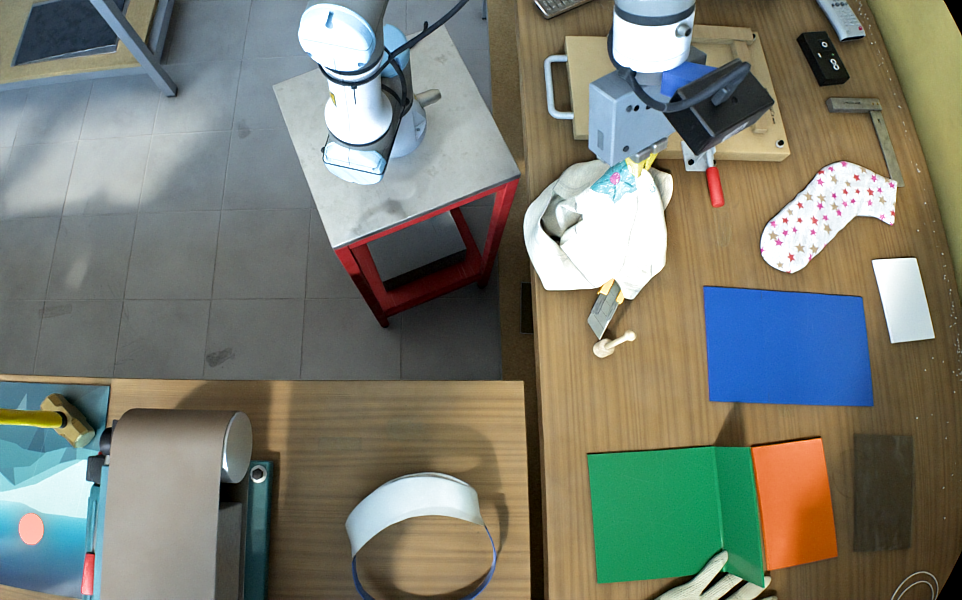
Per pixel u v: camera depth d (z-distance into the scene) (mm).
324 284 1607
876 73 742
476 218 1644
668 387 632
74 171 1757
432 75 935
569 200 653
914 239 667
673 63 391
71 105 1834
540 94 747
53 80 1675
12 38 1696
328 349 1553
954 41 604
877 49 755
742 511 538
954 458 584
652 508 593
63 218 1709
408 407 639
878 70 744
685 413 623
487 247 1240
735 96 362
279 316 1586
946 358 621
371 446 628
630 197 547
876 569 558
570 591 576
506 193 934
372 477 619
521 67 764
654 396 630
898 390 615
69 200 1727
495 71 1551
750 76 365
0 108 1855
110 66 1630
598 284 638
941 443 592
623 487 601
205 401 650
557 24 779
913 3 683
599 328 643
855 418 609
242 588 432
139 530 389
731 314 649
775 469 595
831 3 754
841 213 673
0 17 1733
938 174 692
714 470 600
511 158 885
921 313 634
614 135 443
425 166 887
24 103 1852
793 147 711
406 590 584
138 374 1556
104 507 399
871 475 589
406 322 1566
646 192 544
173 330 1588
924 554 555
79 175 1751
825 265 663
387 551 596
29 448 639
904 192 687
